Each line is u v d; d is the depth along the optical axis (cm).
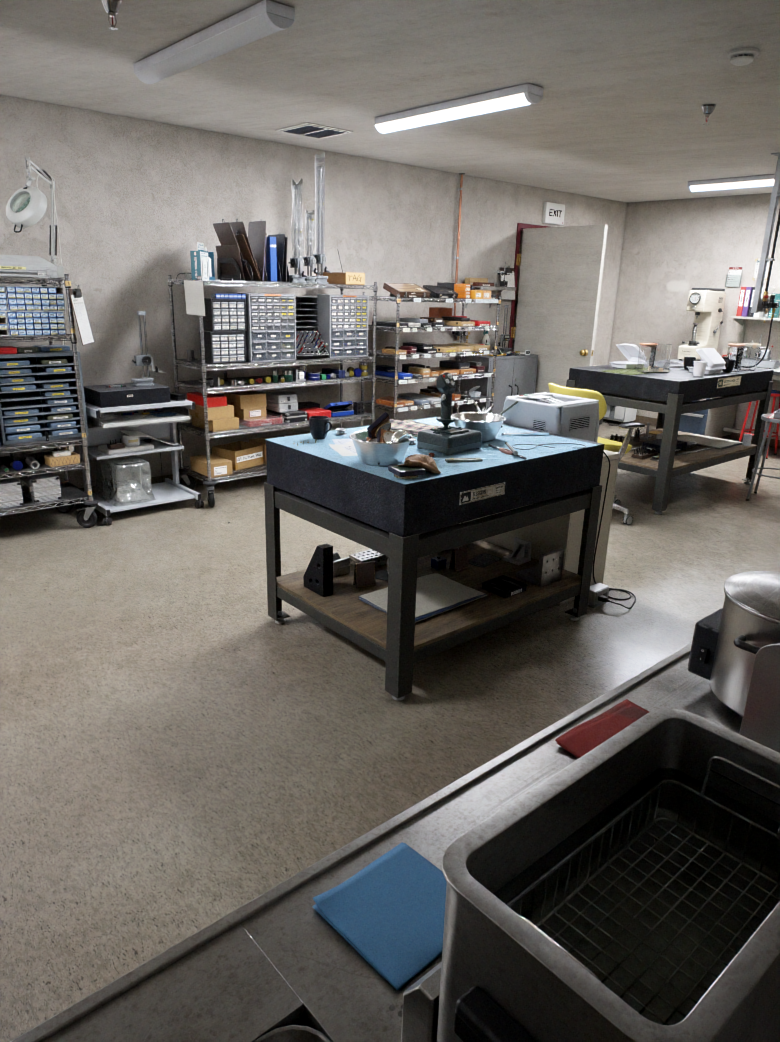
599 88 374.8
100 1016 65.5
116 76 379.6
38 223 456.2
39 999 161.7
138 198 491.6
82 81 391.4
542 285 736.2
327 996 68.0
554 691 292.0
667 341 844.5
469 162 608.6
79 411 441.7
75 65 362.0
